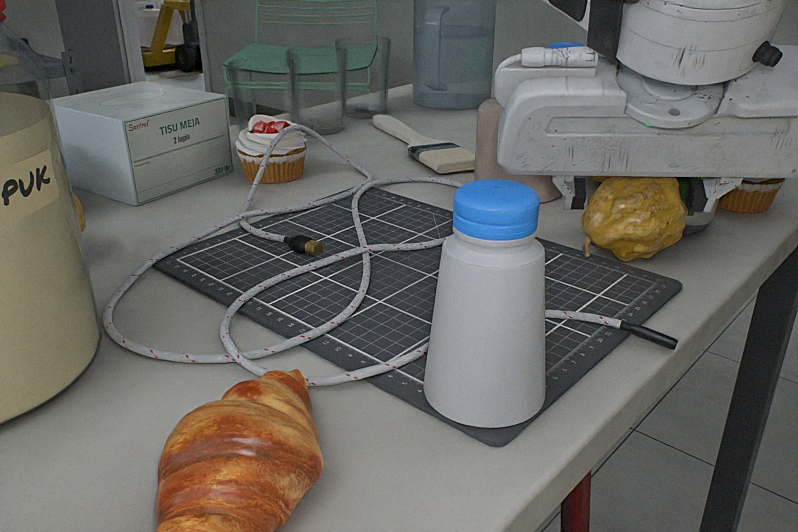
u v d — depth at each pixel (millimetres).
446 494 303
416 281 475
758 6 338
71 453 326
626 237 487
